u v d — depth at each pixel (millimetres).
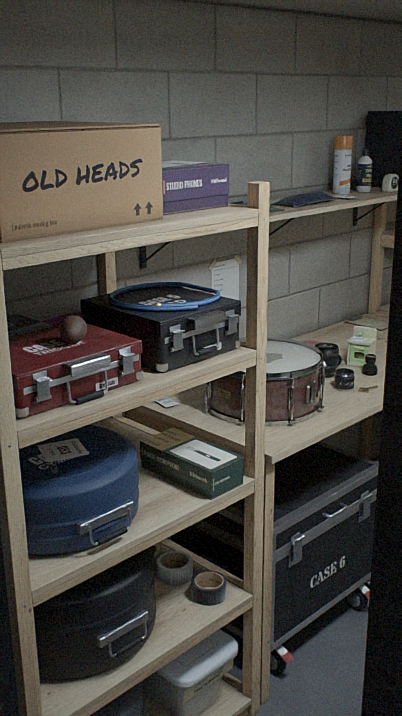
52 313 2271
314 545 2461
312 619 2550
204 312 1850
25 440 1515
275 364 2336
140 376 1743
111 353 1672
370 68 3098
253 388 2000
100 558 1730
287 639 2466
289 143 2850
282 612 2413
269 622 2302
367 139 3154
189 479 2007
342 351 2945
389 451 622
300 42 2773
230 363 1899
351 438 3619
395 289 584
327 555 2532
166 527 1864
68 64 2127
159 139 1649
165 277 2558
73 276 2295
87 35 2150
